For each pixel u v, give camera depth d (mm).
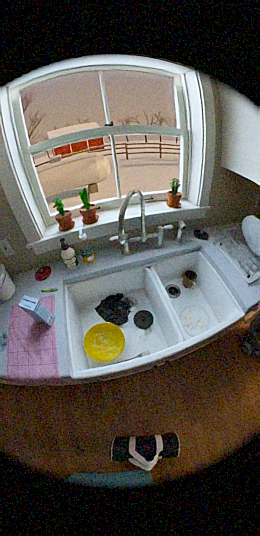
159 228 773
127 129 514
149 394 1009
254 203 850
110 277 825
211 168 605
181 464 378
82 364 614
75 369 504
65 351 519
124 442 611
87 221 742
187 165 701
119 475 335
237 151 425
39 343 542
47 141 473
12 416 784
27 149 467
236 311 582
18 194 518
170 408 881
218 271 710
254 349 908
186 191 827
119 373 548
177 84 289
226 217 917
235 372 936
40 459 435
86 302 944
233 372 944
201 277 880
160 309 735
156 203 838
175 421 778
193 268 944
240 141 364
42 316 534
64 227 727
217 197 775
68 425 821
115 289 915
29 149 471
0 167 396
